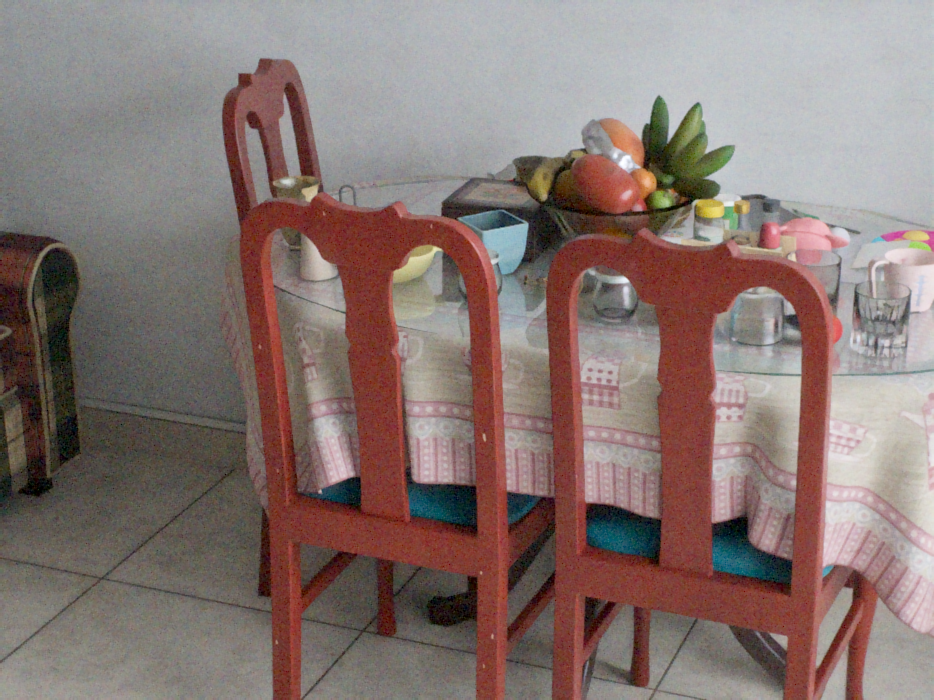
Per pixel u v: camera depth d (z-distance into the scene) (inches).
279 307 119.93
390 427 113.63
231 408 164.57
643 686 132.40
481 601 115.36
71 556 151.11
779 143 137.97
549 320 105.65
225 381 163.82
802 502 104.43
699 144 118.71
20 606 143.59
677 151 121.92
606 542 112.89
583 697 125.73
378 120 149.59
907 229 131.72
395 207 105.64
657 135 123.55
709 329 102.14
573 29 140.90
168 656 136.64
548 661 135.71
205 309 162.01
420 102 147.67
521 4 141.76
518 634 120.06
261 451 126.74
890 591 108.28
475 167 147.82
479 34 143.86
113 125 159.09
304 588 124.74
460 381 112.29
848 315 116.01
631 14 138.82
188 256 160.80
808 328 99.35
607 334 113.20
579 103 142.74
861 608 122.43
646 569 110.40
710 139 139.84
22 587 146.37
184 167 157.88
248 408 128.79
